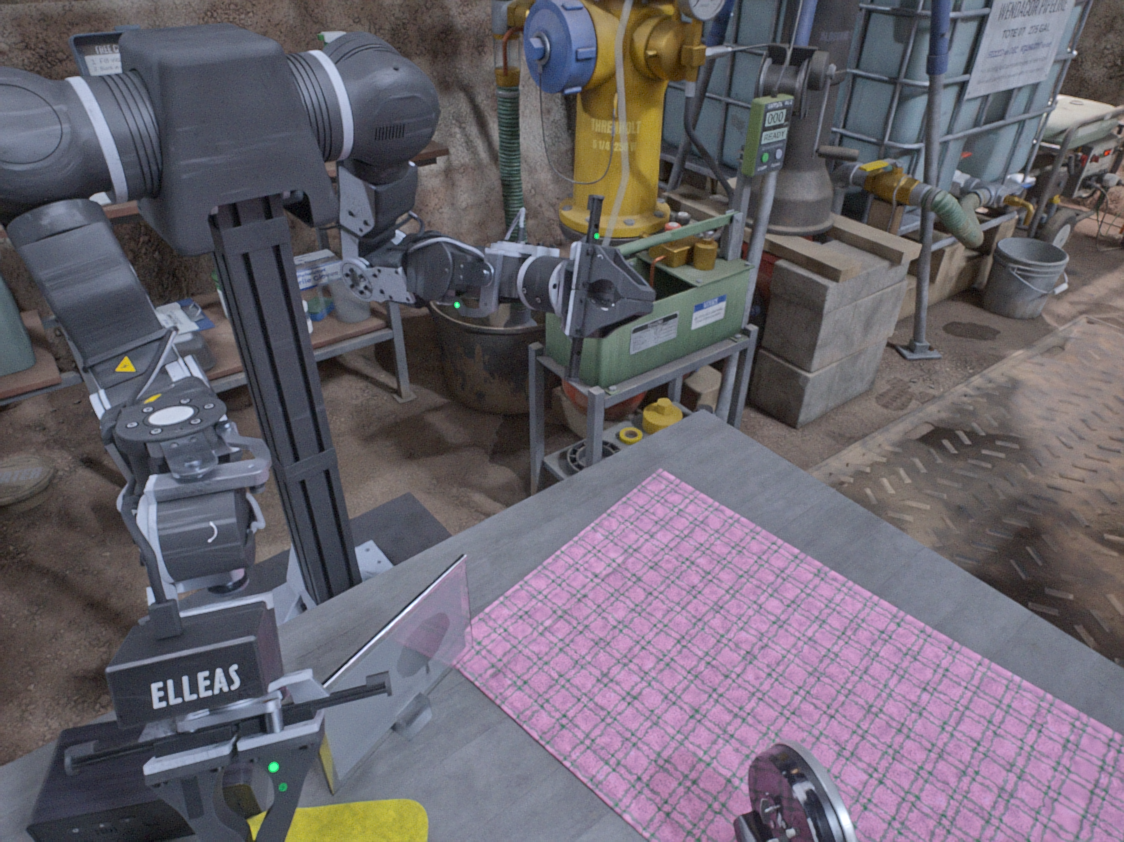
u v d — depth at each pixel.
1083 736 0.647
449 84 3.108
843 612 0.754
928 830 0.581
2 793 0.595
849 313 2.134
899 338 2.747
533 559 0.810
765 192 1.841
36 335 1.870
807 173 2.126
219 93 0.600
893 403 2.402
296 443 0.837
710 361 1.668
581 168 1.750
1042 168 3.412
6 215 0.581
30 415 2.271
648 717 0.655
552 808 0.593
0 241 2.385
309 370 0.805
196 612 0.417
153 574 0.358
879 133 2.346
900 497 2.025
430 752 0.629
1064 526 1.937
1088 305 2.991
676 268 1.613
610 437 1.892
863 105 2.357
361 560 1.164
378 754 0.627
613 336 1.469
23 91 0.545
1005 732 0.649
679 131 3.027
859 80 2.340
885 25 2.218
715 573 0.793
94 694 1.505
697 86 2.367
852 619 0.747
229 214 0.686
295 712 0.435
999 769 0.622
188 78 0.581
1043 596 1.750
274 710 0.422
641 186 1.742
